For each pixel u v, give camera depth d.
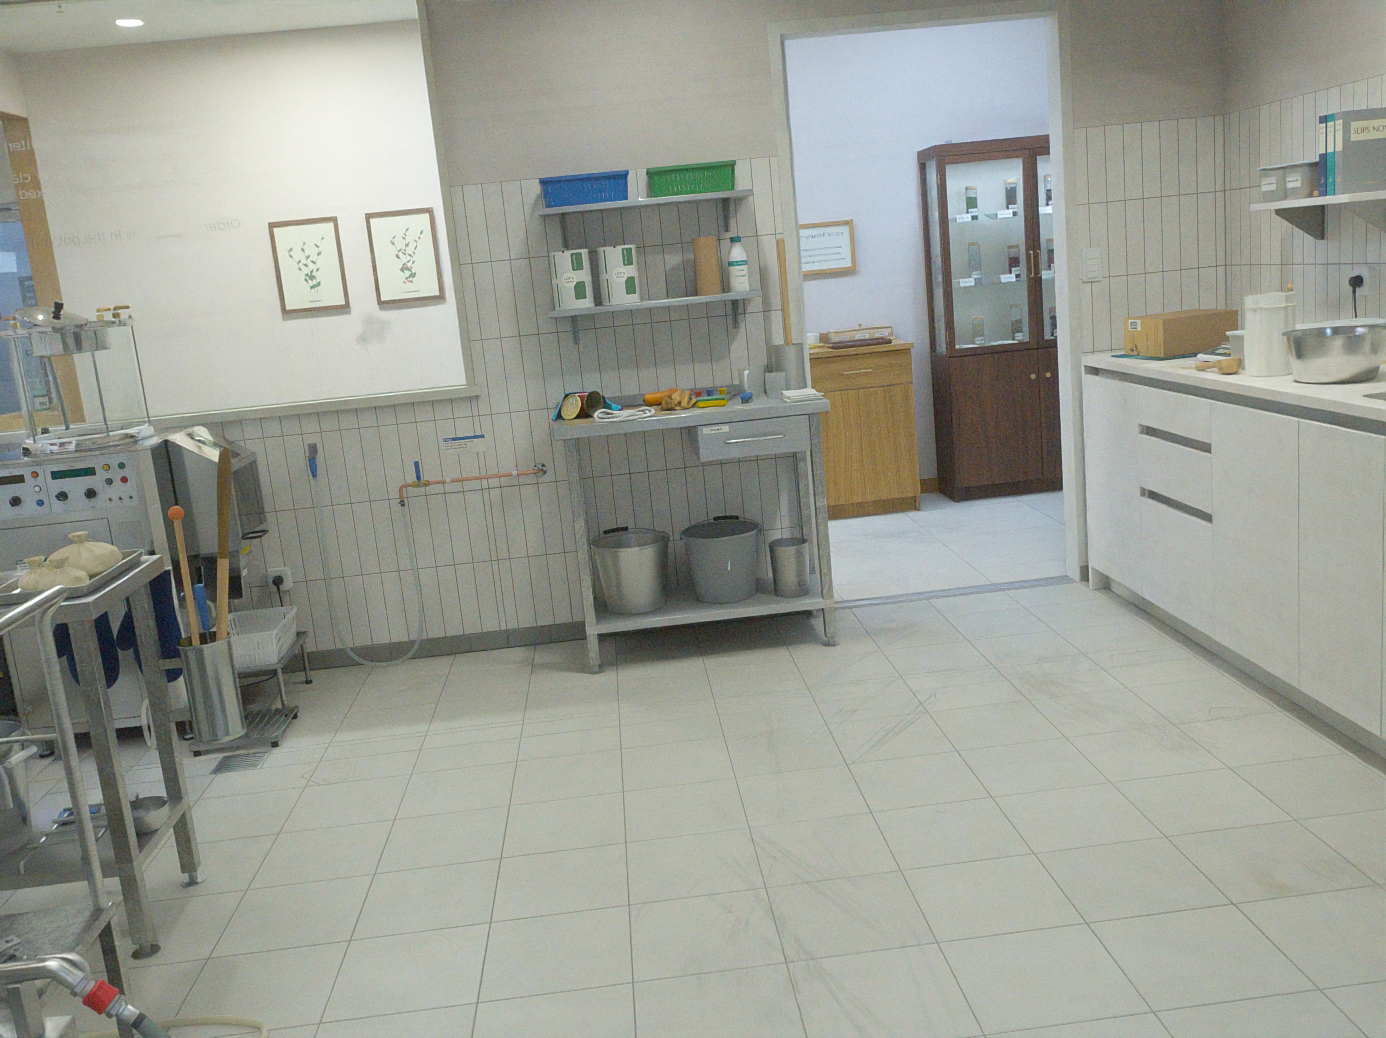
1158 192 4.539
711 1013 2.276
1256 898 2.479
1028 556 5.247
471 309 4.427
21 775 2.764
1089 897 2.543
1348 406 2.920
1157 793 2.973
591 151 4.358
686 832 3.009
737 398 4.424
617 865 2.876
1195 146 4.518
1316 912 2.410
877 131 6.393
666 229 4.428
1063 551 5.273
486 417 4.502
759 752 3.452
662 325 4.490
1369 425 2.930
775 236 4.463
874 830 2.925
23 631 3.870
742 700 3.870
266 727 3.928
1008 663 3.969
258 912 2.820
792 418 4.124
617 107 4.338
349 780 3.537
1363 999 2.135
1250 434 3.384
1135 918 2.450
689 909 2.649
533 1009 2.342
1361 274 3.757
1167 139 4.506
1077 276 4.569
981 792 3.070
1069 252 4.550
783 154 4.407
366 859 3.032
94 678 2.551
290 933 2.712
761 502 4.640
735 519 4.528
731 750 3.485
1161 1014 2.147
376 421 4.475
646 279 4.456
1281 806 2.849
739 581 4.335
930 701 3.708
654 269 4.451
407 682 4.372
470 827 3.154
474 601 4.625
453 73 4.275
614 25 4.287
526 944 2.573
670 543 4.642
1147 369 3.984
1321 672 3.160
